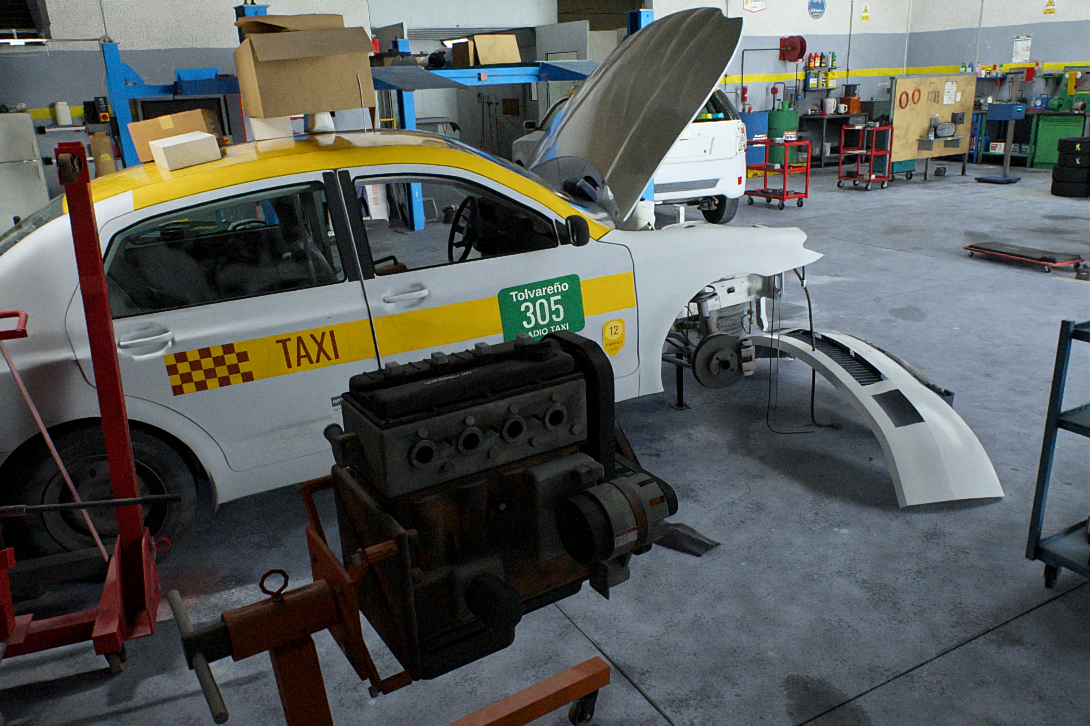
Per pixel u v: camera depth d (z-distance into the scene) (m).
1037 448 4.037
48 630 2.651
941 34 15.580
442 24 15.703
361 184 3.370
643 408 4.713
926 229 9.336
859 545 3.289
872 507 3.566
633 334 3.714
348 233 3.260
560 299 3.525
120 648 2.648
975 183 12.580
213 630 1.451
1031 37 14.166
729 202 9.855
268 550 3.430
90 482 3.138
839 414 4.522
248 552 3.422
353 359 3.287
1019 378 4.920
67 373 2.958
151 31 10.265
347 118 11.623
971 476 3.557
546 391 1.591
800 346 4.367
